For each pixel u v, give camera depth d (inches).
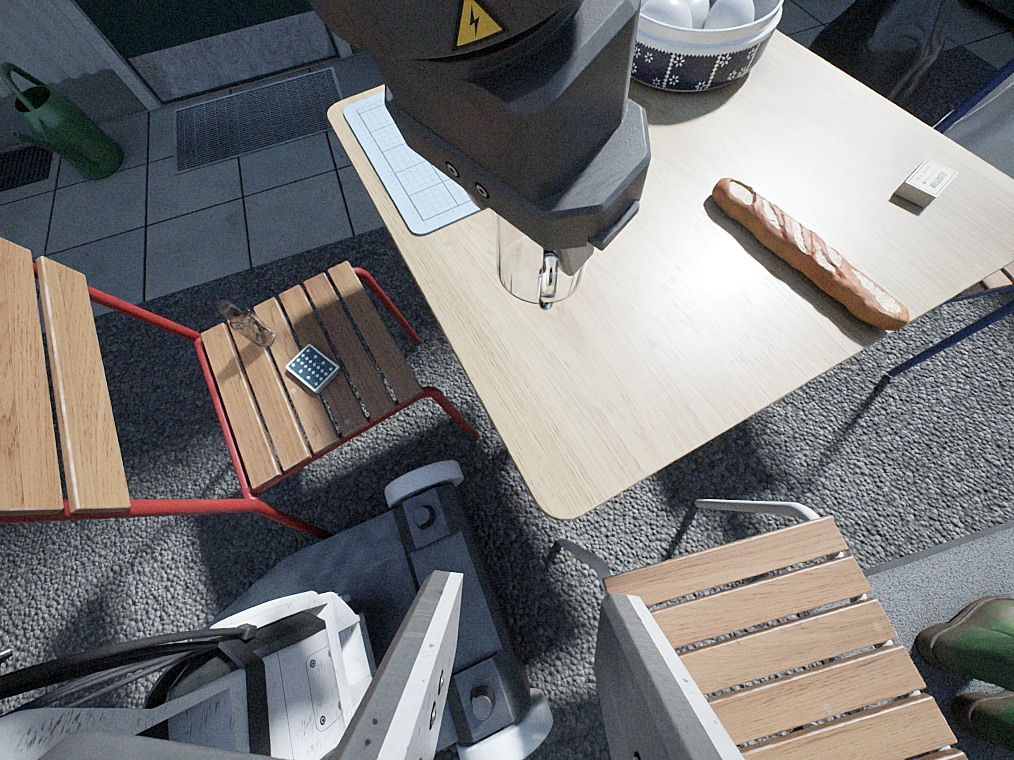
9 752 8.21
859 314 15.39
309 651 15.79
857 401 43.71
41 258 22.35
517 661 30.99
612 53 4.13
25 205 65.04
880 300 15.12
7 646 38.93
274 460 26.61
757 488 40.69
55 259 59.66
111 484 18.19
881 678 20.00
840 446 41.88
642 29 20.37
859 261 16.99
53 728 8.86
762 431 43.01
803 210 18.29
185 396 48.96
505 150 4.73
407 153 21.31
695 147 20.37
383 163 21.10
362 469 43.94
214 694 12.09
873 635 20.73
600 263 17.76
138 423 47.85
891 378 44.54
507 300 17.26
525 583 38.46
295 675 14.85
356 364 29.08
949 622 34.22
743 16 20.25
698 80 20.92
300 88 73.42
